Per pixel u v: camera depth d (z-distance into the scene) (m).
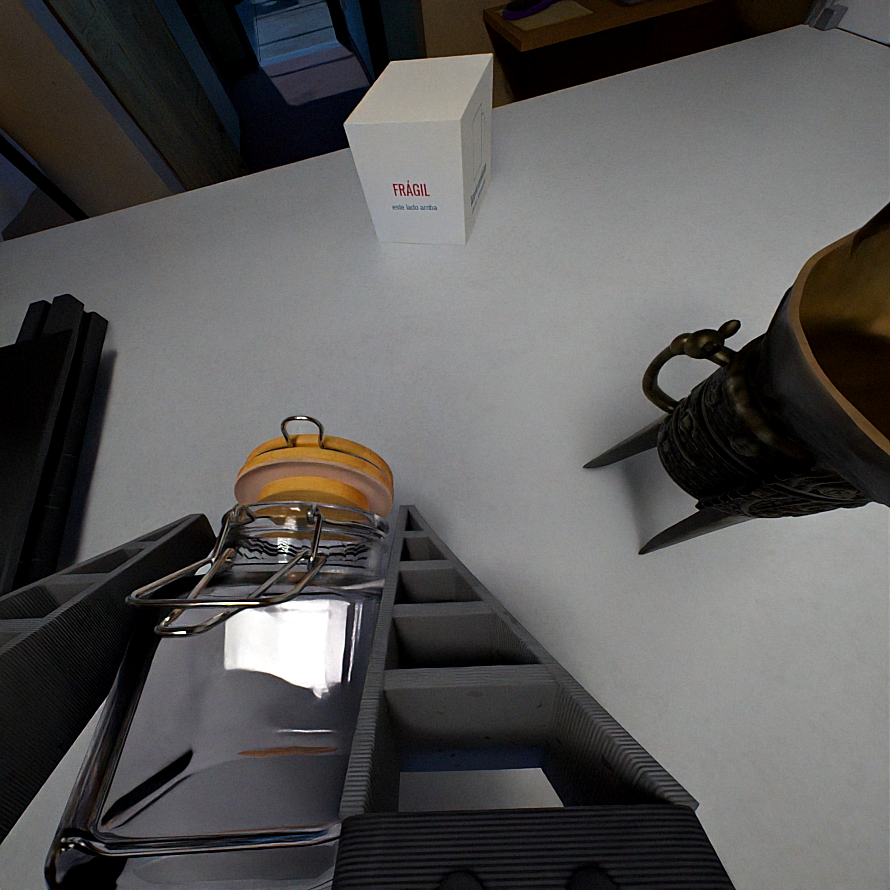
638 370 0.259
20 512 0.217
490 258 0.335
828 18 0.439
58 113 0.929
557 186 0.372
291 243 0.387
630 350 0.268
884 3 0.405
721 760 0.161
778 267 0.286
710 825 0.153
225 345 0.327
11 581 0.202
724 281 0.286
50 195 0.836
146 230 0.439
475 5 0.913
